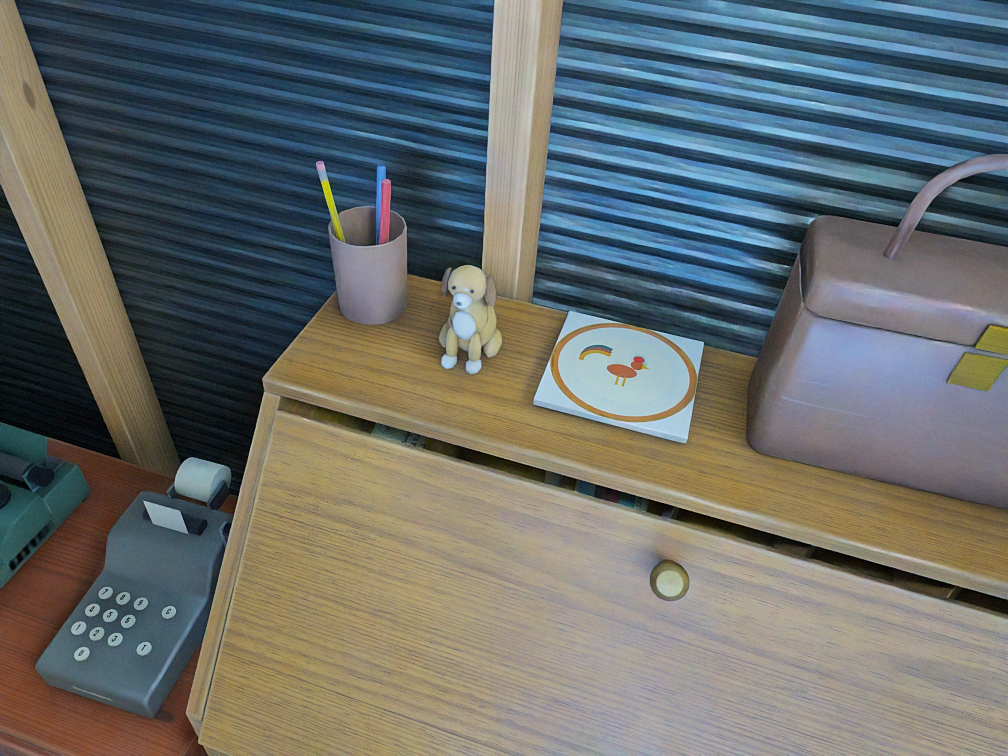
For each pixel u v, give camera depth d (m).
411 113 0.875
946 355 0.584
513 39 0.691
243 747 0.747
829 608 0.644
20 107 0.981
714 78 0.750
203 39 0.900
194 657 1.069
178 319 1.254
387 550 0.718
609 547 0.679
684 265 0.898
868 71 0.704
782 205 0.814
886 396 0.623
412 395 0.734
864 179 0.765
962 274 0.587
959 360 0.582
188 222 1.094
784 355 0.634
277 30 0.861
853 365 0.612
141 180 1.076
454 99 0.845
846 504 0.667
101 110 1.015
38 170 1.032
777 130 0.760
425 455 0.711
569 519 0.685
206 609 1.069
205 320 1.226
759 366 0.727
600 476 0.680
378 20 0.816
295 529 0.736
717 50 0.730
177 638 1.024
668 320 0.950
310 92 0.899
